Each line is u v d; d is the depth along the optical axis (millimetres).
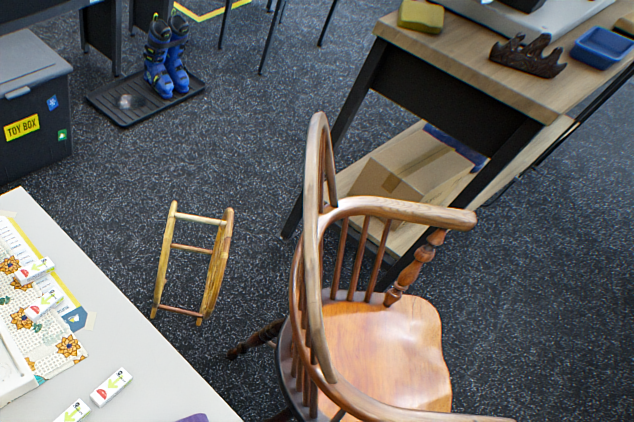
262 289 1607
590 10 1027
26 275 650
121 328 631
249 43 2422
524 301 1621
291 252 1698
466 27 1045
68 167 1887
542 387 1451
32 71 1554
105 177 1865
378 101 2199
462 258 1713
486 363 1488
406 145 1430
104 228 1725
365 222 885
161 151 1959
